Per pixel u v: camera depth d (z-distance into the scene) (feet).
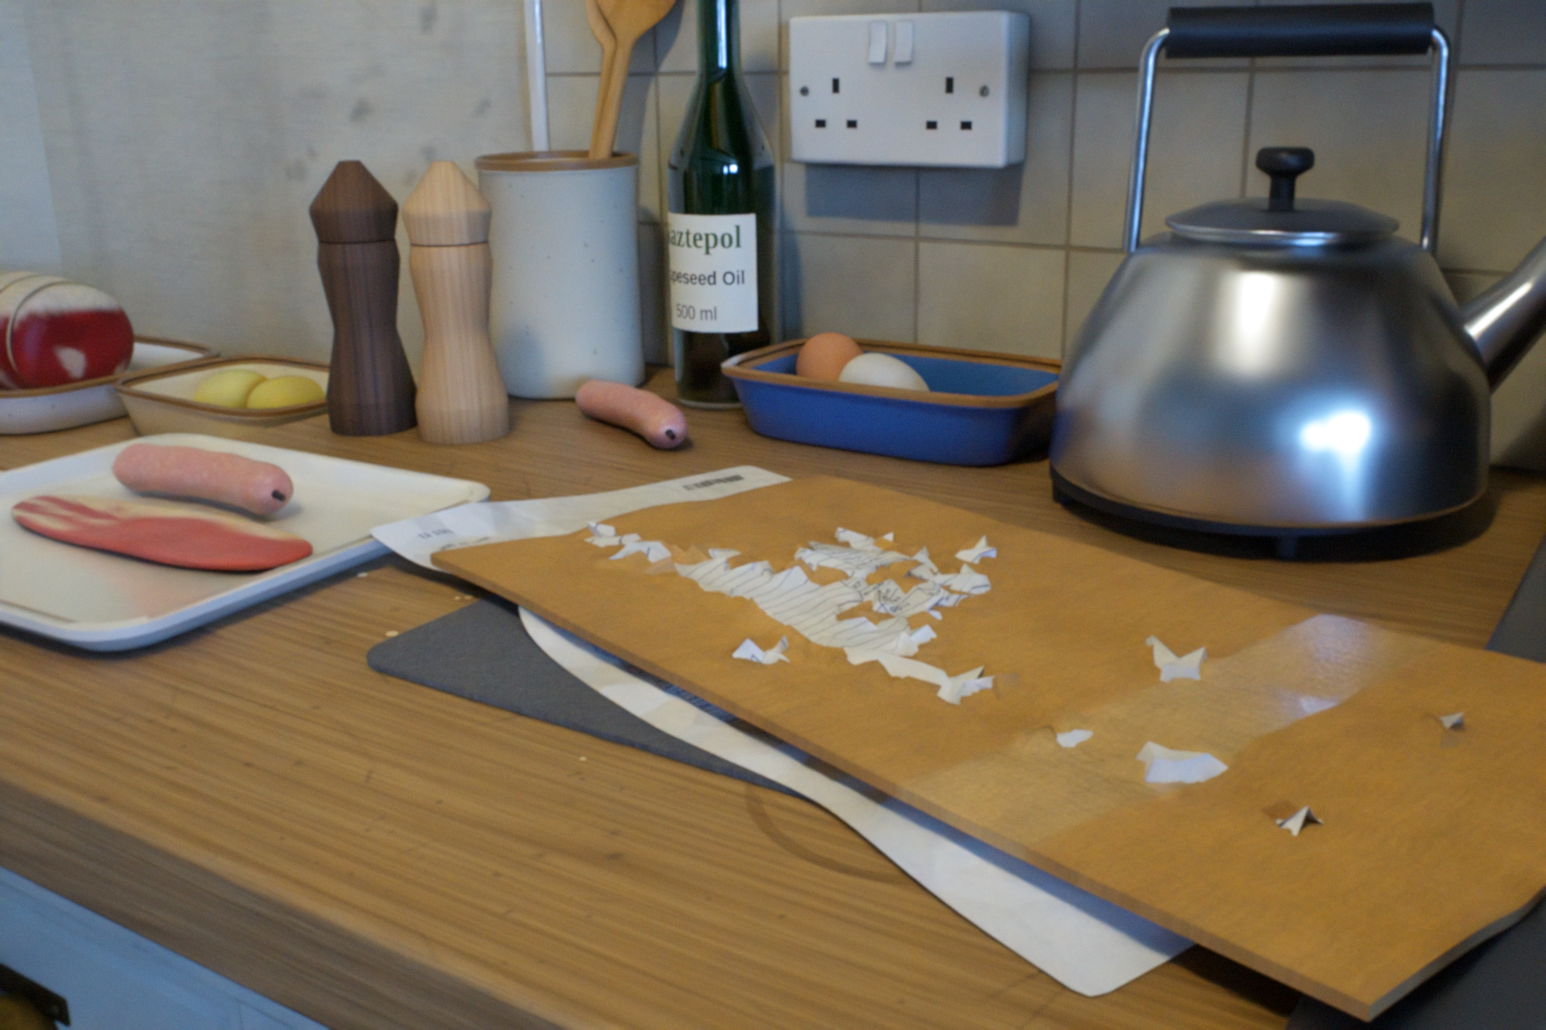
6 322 3.717
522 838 1.388
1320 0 2.511
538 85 3.472
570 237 3.054
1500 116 2.407
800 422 2.741
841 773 1.479
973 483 2.504
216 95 4.171
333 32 3.851
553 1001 1.149
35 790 1.509
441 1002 1.214
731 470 2.598
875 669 1.653
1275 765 1.425
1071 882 1.227
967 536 2.142
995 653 1.712
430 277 2.736
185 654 1.833
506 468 2.641
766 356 2.949
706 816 1.423
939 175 2.980
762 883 1.307
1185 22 2.143
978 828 1.302
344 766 1.536
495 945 1.222
